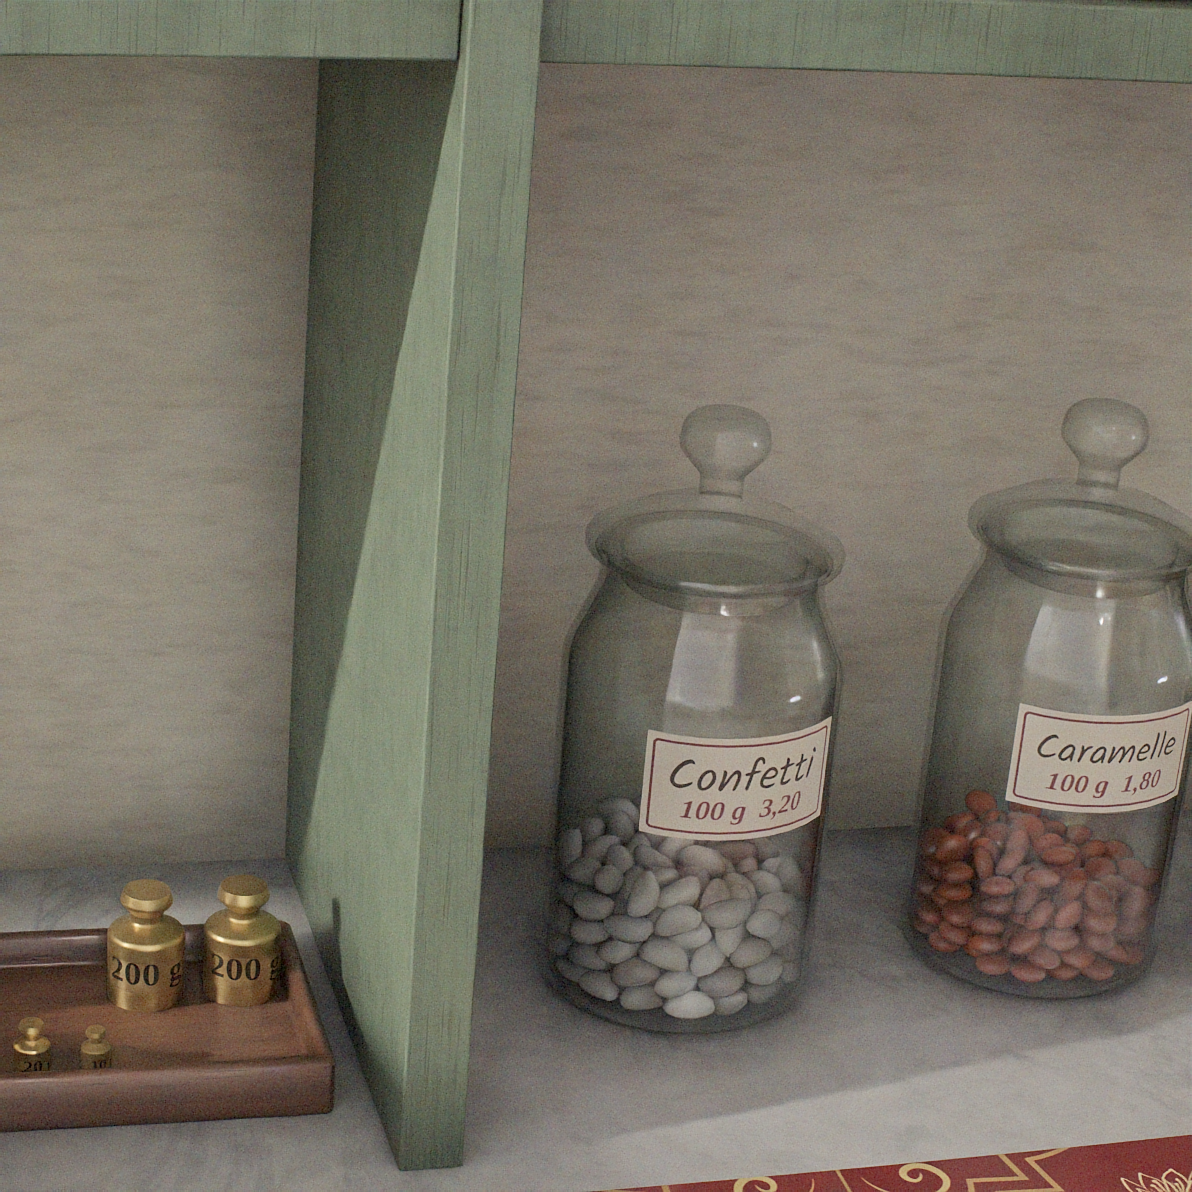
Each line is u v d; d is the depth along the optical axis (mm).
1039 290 1157
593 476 1138
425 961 930
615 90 1078
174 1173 948
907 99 1110
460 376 856
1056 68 875
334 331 1027
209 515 1102
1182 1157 1000
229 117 1044
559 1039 1050
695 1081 1030
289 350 1085
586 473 1136
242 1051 1007
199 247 1060
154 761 1136
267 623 1126
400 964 945
